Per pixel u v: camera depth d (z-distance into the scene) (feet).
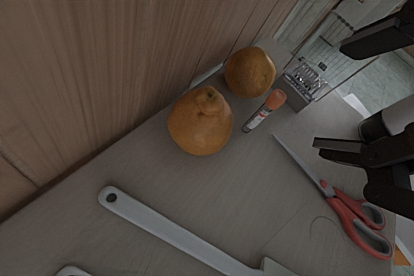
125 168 0.675
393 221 1.022
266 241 0.733
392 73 9.558
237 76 0.878
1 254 0.482
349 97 2.333
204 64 0.934
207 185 0.751
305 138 1.074
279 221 0.790
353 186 1.036
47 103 0.390
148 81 0.638
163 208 0.659
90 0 0.313
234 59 0.893
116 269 0.545
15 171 0.456
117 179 0.650
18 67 0.301
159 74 0.662
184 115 0.638
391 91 8.519
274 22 1.470
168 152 0.756
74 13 0.308
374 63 9.317
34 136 0.424
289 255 0.740
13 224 0.514
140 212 0.608
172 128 0.680
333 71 7.440
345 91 7.059
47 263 0.503
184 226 0.657
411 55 10.812
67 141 0.528
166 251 0.607
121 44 0.432
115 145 0.698
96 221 0.579
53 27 0.299
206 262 0.609
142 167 0.696
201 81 1.090
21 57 0.294
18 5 0.249
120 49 0.440
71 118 0.475
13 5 0.245
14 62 0.291
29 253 0.500
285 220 0.801
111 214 0.600
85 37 0.352
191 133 0.636
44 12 0.276
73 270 0.496
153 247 0.599
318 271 0.752
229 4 0.697
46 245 0.518
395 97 8.380
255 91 0.903
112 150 0.686
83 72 0.405
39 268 0.494
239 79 0.879
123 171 0.668
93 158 0.655
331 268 0.777
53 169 0.570
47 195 0.566
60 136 0.491
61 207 0.565
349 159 0.408
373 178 0.358
